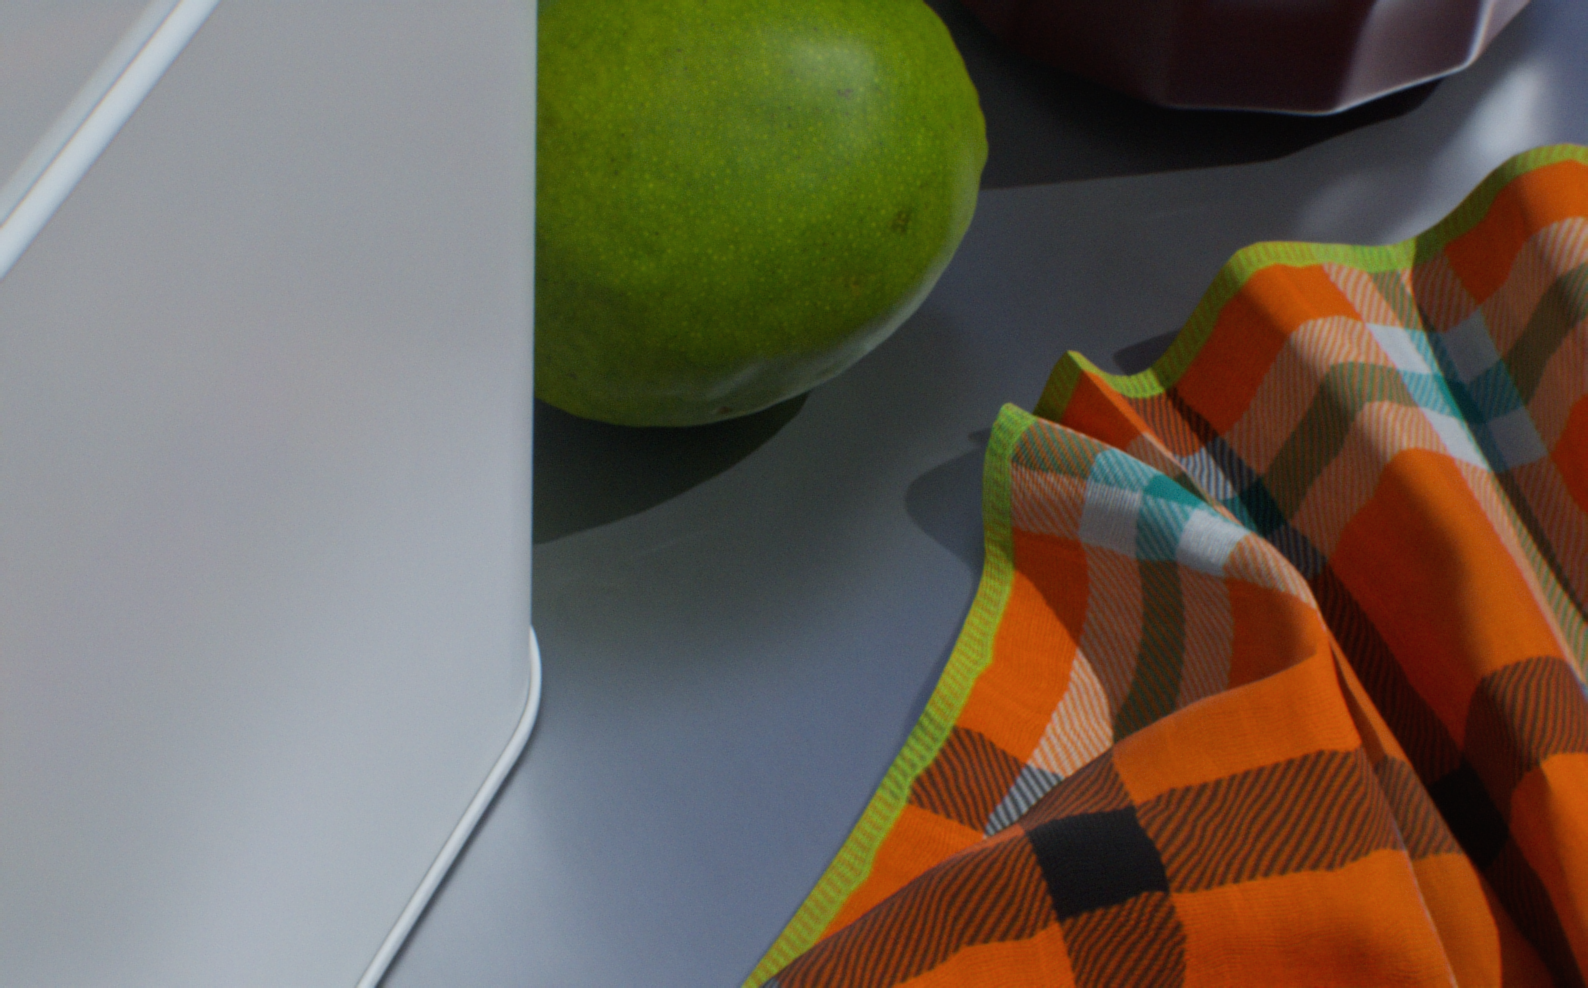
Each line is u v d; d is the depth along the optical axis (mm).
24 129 301
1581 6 571
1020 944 456
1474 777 486
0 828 350
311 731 416
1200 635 490
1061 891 457
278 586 391
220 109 336
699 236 476
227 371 359
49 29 299
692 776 487
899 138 486
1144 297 535
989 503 505
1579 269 511
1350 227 544
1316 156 552
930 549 509
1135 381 523
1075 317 533
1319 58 537
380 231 381
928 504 513
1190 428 520
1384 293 527
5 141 299
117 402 339
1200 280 537
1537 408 517
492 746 479
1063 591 502
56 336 323
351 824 440
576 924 474
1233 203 546
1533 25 568
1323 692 468
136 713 369
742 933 475
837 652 499
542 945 473
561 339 484
